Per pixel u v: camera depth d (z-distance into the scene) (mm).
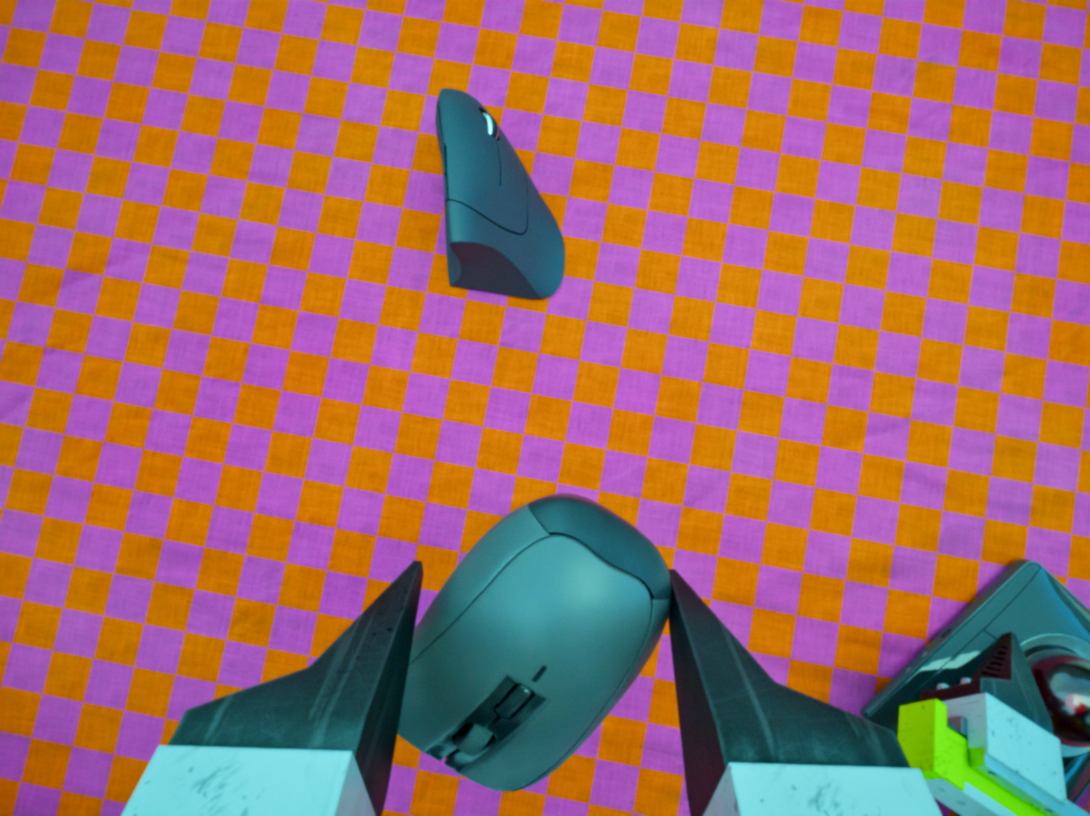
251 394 357
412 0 377
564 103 369
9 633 347
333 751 110
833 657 338
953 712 270
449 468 351
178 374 358
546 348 356
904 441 348
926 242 358
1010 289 355
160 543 350
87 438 356
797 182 362
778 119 366
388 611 148
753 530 345
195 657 344
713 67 370
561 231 362
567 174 365
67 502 353
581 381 354
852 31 370
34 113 374
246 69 374
